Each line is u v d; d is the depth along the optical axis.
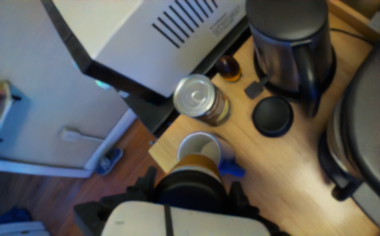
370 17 0.391
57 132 1.297
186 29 0.458
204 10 0.448
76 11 0.428
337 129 0.173
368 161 0.134
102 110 1.442
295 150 0.437
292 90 0.422
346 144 0.155
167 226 0.123
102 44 0.365
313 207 0.398
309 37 0.270
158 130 0.608
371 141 0.136
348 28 0.422
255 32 0.317
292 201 0.419
